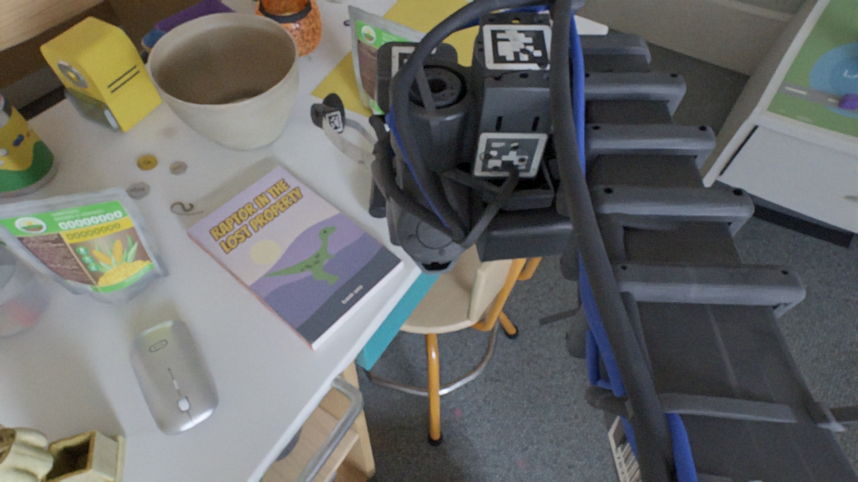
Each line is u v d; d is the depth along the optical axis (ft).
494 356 4.256
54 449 1.461
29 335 1.815
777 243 4.892
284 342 1.801
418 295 2.211
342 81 2.535
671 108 0.817
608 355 0.576
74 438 1.464
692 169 0.721
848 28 4.168
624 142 0.722
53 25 2.387
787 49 4.028
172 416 1.609
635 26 6.453
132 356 1.717
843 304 4.567
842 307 4.552
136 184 2.167
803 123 3.645
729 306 0.593
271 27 2.224
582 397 4.087
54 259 1.702
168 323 1.781
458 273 3.060
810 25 4.209
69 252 1.679
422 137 0.866
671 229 0.656
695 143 0.722
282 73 2.335
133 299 1.887
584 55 0.873
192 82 2.294
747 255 4.817
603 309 0.548
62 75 2.193
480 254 1.000
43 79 5.779
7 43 2.292
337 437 1.651
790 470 0.504
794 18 5.295
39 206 1.553
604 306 0.547
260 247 1.949
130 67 2.220
